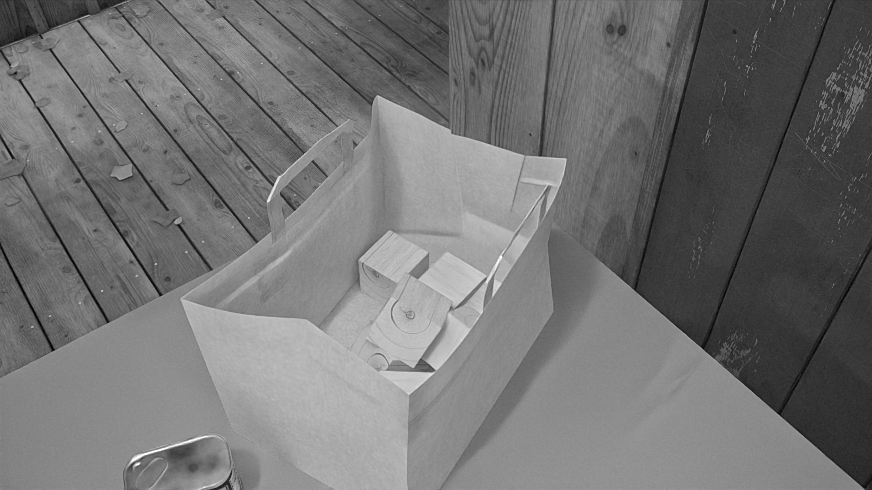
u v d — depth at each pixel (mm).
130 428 918
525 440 901
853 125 859
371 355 899
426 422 715
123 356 983
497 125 1459
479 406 877
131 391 950
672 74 1039
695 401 930
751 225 1051
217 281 744
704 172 1073
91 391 951
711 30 956
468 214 979
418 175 968
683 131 1070
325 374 727
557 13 1187
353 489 841
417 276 1009
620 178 1243
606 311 1016
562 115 1290
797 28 860
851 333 990
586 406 928
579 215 1378
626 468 877
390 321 863
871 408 1018
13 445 906
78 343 997
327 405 752
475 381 825
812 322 1036
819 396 1085
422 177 967
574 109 1258
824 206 938
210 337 748
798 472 869
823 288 996
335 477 844
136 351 988
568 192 1374
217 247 2195
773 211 1006
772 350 1121
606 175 1268
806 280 1013
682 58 1013
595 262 1069
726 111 994
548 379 953
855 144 867
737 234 1075
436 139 896
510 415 922
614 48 1123
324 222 855
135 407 936
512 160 854
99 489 870
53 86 2680
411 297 870
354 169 863
